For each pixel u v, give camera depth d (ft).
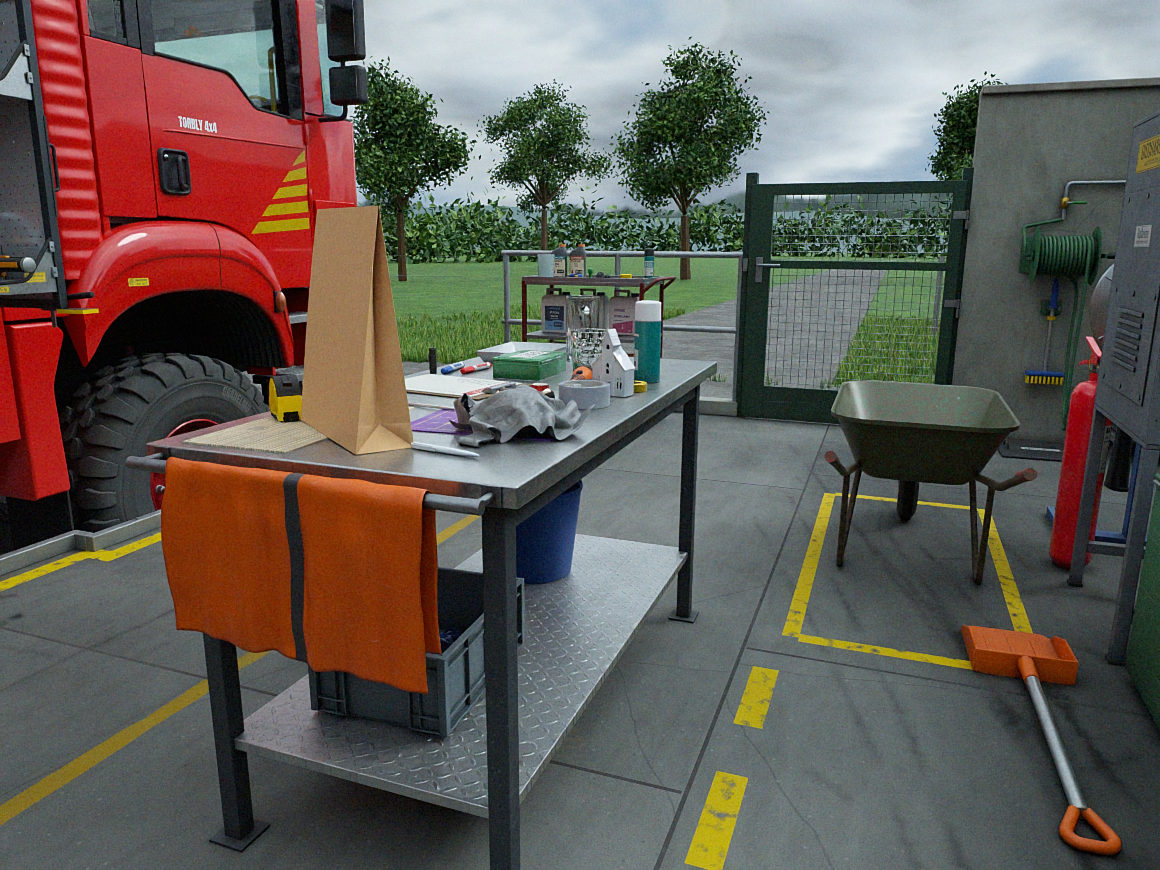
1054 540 9.729
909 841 5.232
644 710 6.717
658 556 8.091
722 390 31.400
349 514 3.851
